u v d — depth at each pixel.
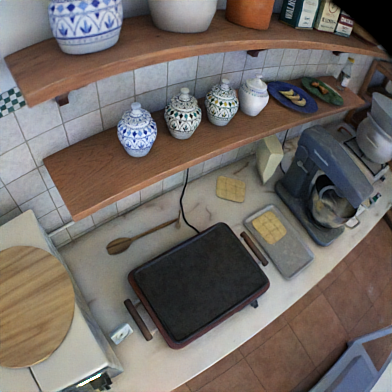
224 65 0.689
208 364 0.899
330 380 1.498
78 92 0.565
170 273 0.930
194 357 0.909
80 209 0.612
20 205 0.769
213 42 0.375
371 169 1.171
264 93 0.664
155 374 0.889
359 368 1.419
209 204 1.138
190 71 0.663
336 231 1.057
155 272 0.932
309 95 0.805
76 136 0.680
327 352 1.714
